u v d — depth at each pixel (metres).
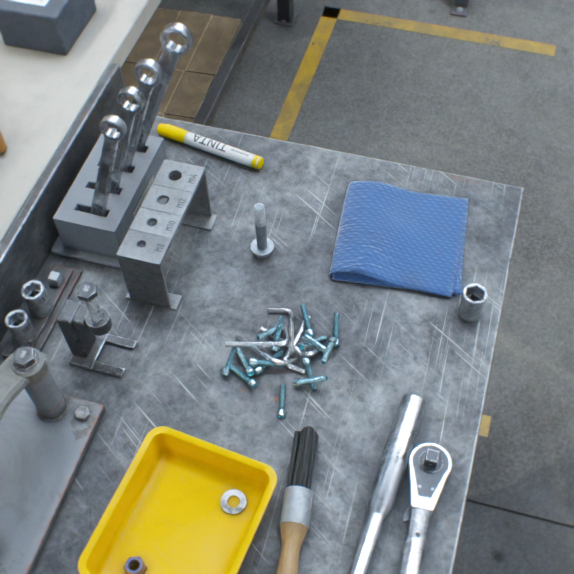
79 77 1.292
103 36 1.345
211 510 0.798
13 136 1.224
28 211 0.909
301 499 0.778
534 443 1.774
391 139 2.274
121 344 0.900
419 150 2.249
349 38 2.510
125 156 0.904
